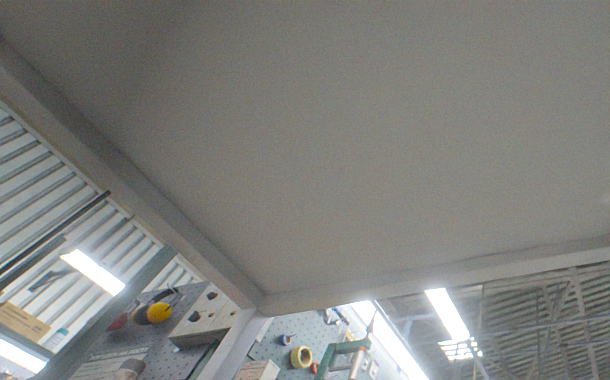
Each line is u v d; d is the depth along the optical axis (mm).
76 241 3414
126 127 616
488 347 9055
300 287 857
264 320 857
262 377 1555
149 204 671
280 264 811
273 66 560
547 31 535
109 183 640
